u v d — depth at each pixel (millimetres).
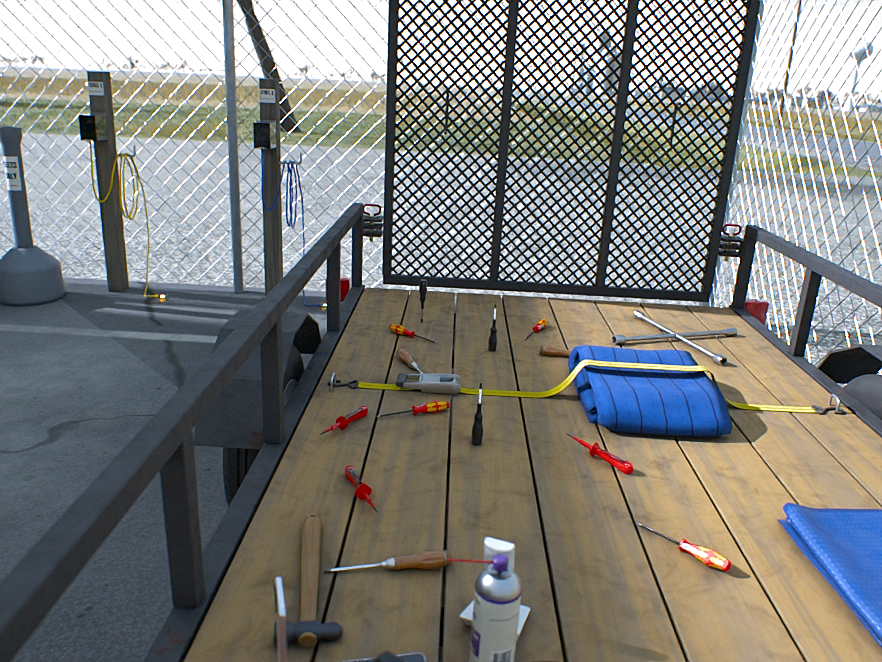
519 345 2364
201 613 1112
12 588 659
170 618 1096
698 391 1844
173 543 1081
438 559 1241
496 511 1433
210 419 1763
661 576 1261
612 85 2720
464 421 1810
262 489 1458
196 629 1090
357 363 2144
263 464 1551
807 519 1378
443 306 2735
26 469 2340
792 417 1926
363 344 2300
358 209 2714
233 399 1778
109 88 3943
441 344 2336
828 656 1091
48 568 689
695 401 1809
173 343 3501
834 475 1633
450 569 1253
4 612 629
